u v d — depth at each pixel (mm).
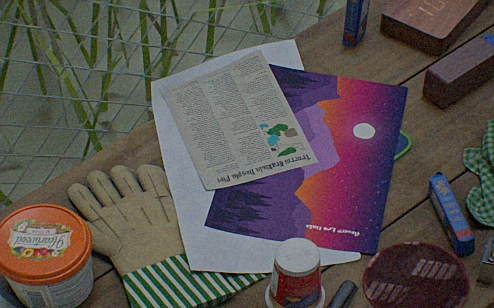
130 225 1485
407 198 1536
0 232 1379
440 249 1483
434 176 1515
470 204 1517
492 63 1624
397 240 1497
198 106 1630
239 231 1503
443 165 1567
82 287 1414
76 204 1514
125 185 1522
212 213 1517
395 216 1519
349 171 1557
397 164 1569
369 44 1700
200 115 1620
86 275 1405
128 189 1518
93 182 1533
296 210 1523
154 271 1447
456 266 1467
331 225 1507
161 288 1429
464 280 1455
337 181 1546
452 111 1623
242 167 1565
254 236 1500
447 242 1494
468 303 1440
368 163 1565
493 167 1532
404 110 1625
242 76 1657
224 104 1631
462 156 1576
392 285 1450
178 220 1493
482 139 1562
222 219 1513
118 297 1451
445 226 1496
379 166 1562
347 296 1430
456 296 1441
